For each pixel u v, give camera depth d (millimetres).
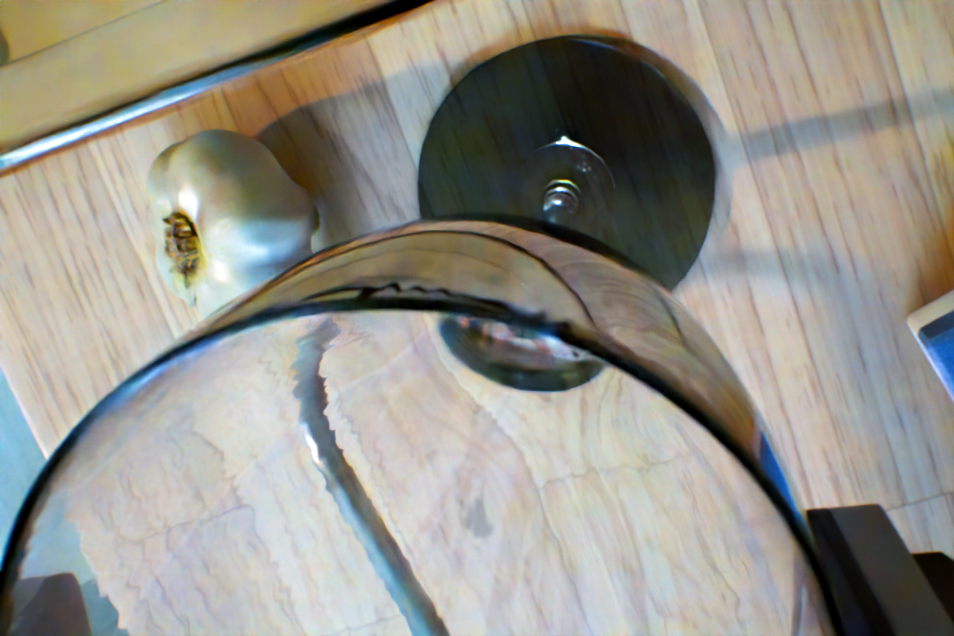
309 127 328
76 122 356
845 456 340
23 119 354
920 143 314
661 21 312
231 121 330
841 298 327
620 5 312
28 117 353
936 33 306
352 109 326
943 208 318
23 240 345
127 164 336
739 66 313
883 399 334
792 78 313
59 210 341
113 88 349
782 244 325
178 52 344
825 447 340
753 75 313
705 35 312
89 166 337
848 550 116
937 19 305
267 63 532
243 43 342
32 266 347
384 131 327
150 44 344
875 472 340
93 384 355
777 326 331
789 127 316
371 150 328
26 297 350
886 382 333
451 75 321
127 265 344
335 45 322
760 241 325
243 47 343
